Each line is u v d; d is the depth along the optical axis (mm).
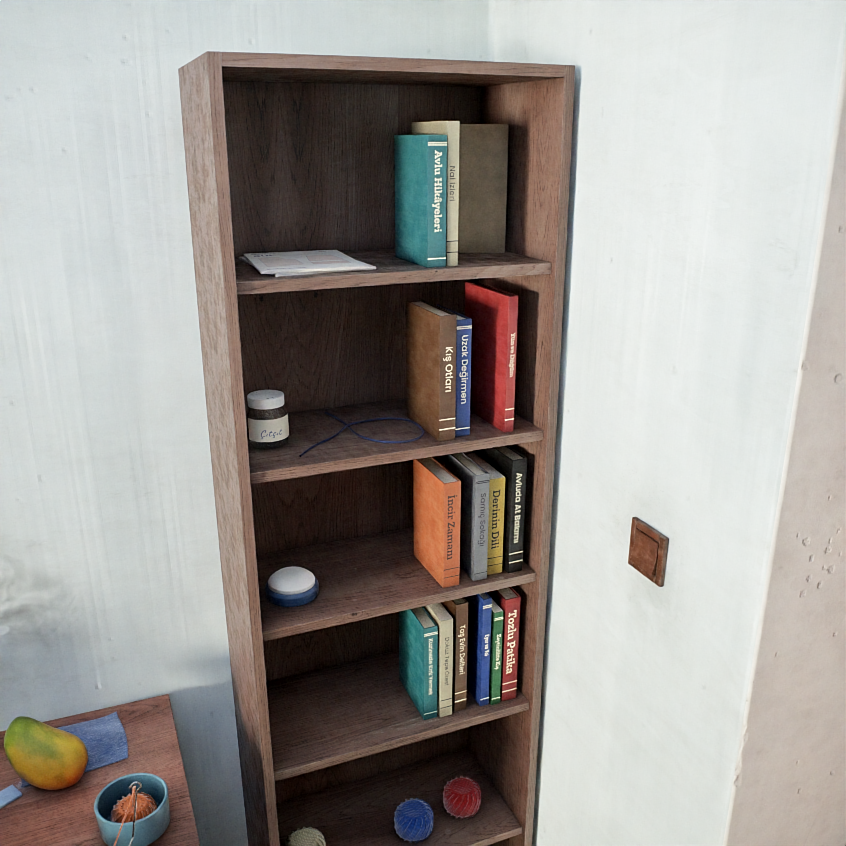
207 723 1712
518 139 1401
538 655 1589
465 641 1563
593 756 1498
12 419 1384
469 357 1378
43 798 1370
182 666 1649
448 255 1305
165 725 1549
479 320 1464
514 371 1405
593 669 1460
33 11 1218
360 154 1446
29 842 1281
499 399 1434
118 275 1380
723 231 1033
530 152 1370
